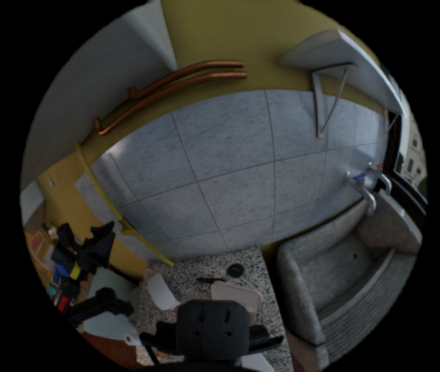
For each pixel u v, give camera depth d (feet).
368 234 1.165
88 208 0.724
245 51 0.317
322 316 0.583
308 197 0.881
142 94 0.317
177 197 0.741
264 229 1.037
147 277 1.035
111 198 0.678
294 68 0.358
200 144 0.576
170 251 1.119
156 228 0.893
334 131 0.558
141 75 0.243
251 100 0.469
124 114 0.341
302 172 0.732
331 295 0.946
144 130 0.486
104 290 0.487
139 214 0.791
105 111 0.320
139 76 0.242
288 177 0.744
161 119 0.474
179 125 0.507
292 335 0.614
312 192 0.855
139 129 0.476
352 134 0.557
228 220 0.907
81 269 0.303
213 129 0.541
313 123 0.536
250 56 0.336
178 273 1.069
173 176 0.657
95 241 0.525
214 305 0.171
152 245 1.042
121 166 0.565
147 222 0.846
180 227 0.905
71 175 0.493
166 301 0.685
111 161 0.532
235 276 0.920
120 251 1.191
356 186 0.671
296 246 1.135
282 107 0.490
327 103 0.447
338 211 1.136
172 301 0.697
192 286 0.926
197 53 0.310
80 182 0.538
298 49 0.175
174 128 0.511
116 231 0.896
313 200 0.914
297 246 1.142
